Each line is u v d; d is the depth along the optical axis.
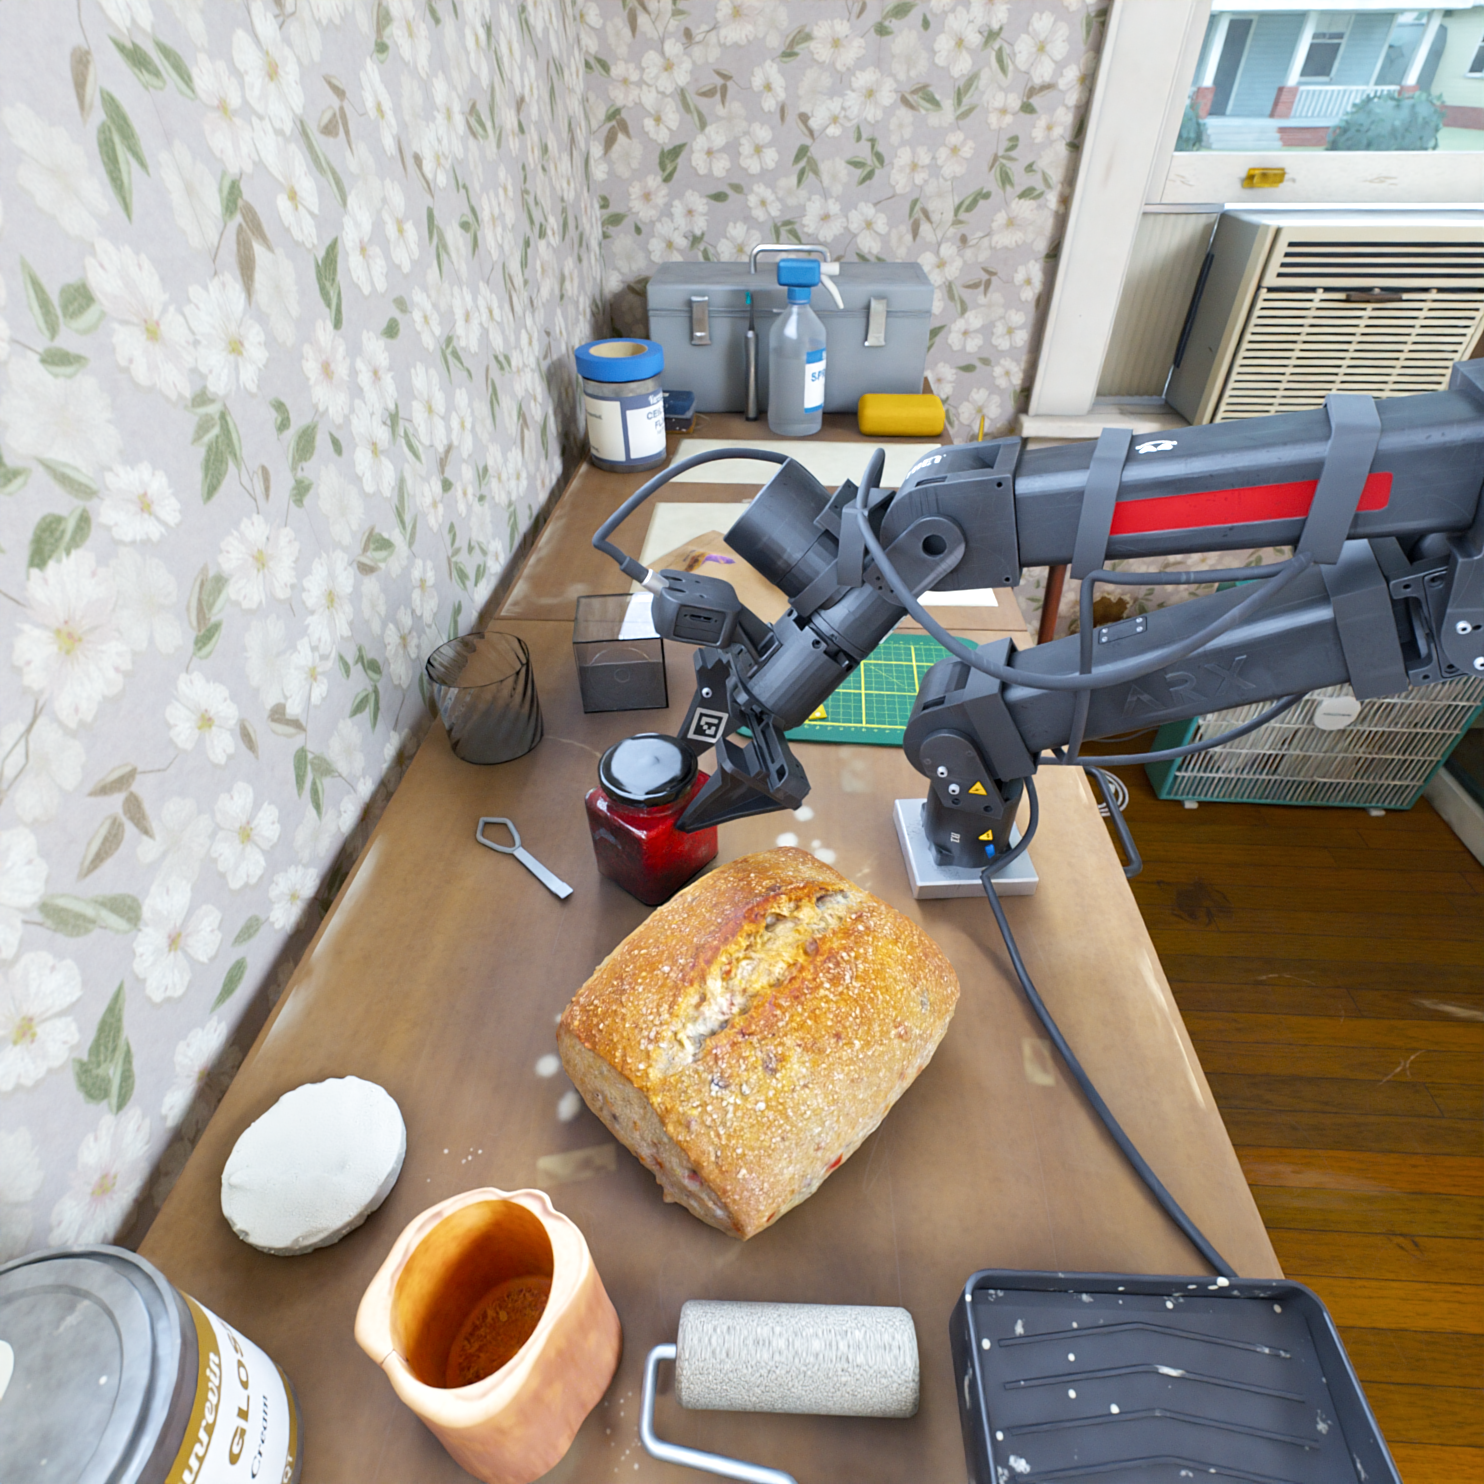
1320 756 1.721
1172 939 1.508
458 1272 0.350
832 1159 0.390
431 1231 0.320
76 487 0.396
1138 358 1.585
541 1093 0.462
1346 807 1.772
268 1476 0.311
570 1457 0.341
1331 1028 1.368
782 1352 0.337
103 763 0.417
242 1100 0.460
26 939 0.377
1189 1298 0.353
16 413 0.365
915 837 0.588
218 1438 0.283
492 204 0.922
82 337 0.397
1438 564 0.360
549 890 0.575
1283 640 0.401
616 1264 0.396
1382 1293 1.073
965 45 1.254
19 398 0.366
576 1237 0.317
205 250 0.478
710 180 1.381
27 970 0.378
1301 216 1.348
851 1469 0.337
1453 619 0.355
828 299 1.242
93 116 0.400
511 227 0.985
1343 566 0.392
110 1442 0.248
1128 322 1.547
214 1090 0.506
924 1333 0.373
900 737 0.698
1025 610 1.876
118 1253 0.291
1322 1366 0.336
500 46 0.932
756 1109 0.375
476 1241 0.347
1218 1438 0.323
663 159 1.366
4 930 0.366
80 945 0.406
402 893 0.574
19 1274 0.282
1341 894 1.587
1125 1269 0.393
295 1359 0.367
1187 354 1.536
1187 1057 0.476
